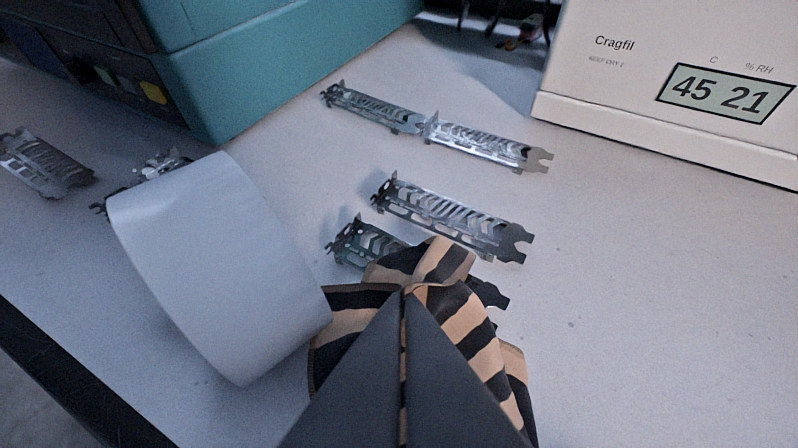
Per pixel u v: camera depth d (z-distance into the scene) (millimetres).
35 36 325
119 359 194
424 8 589
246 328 130
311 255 242
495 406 101
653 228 258
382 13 447
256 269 129
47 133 342
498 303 208
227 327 125
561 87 314
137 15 220
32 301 218
